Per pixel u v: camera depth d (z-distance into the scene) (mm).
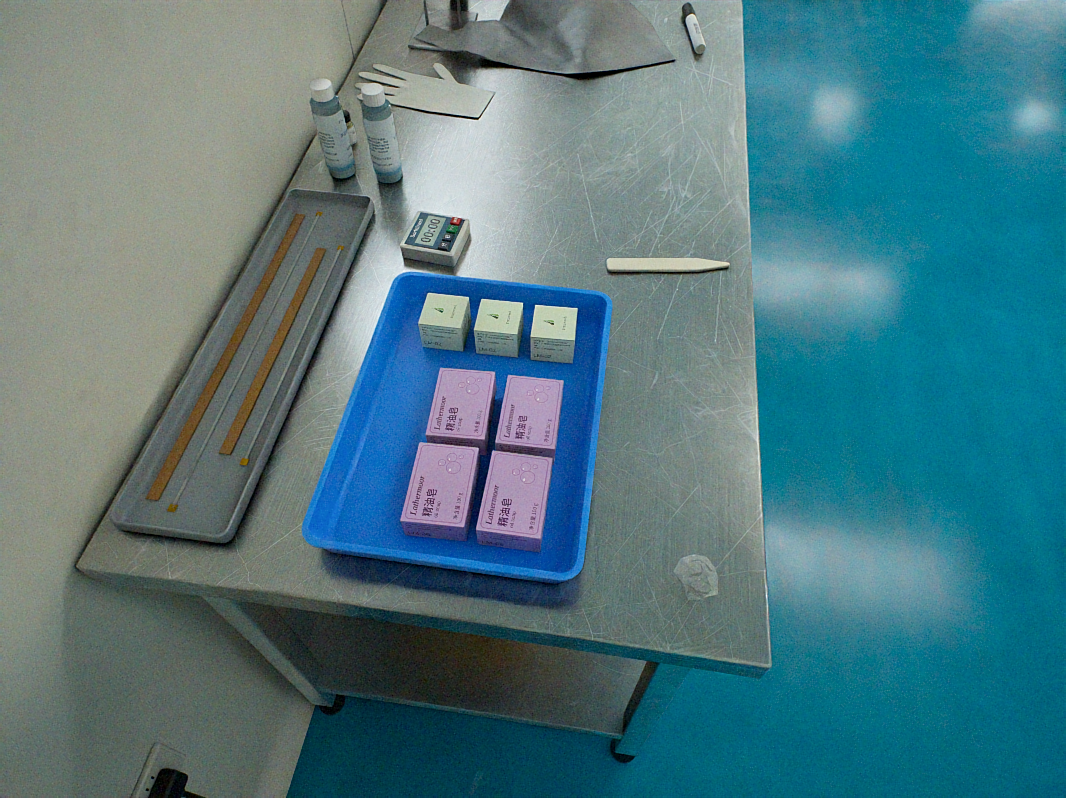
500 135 1098
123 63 692
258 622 925
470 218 985
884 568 1477
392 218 985
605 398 803
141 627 826
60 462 669
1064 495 1577
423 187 1025
